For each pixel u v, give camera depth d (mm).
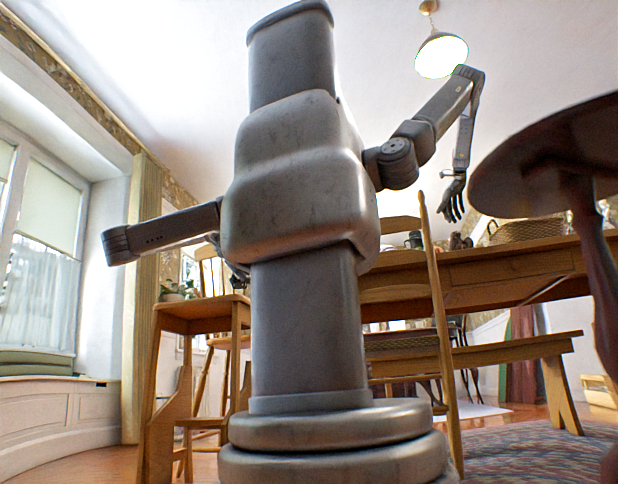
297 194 859
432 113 1167
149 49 2526
